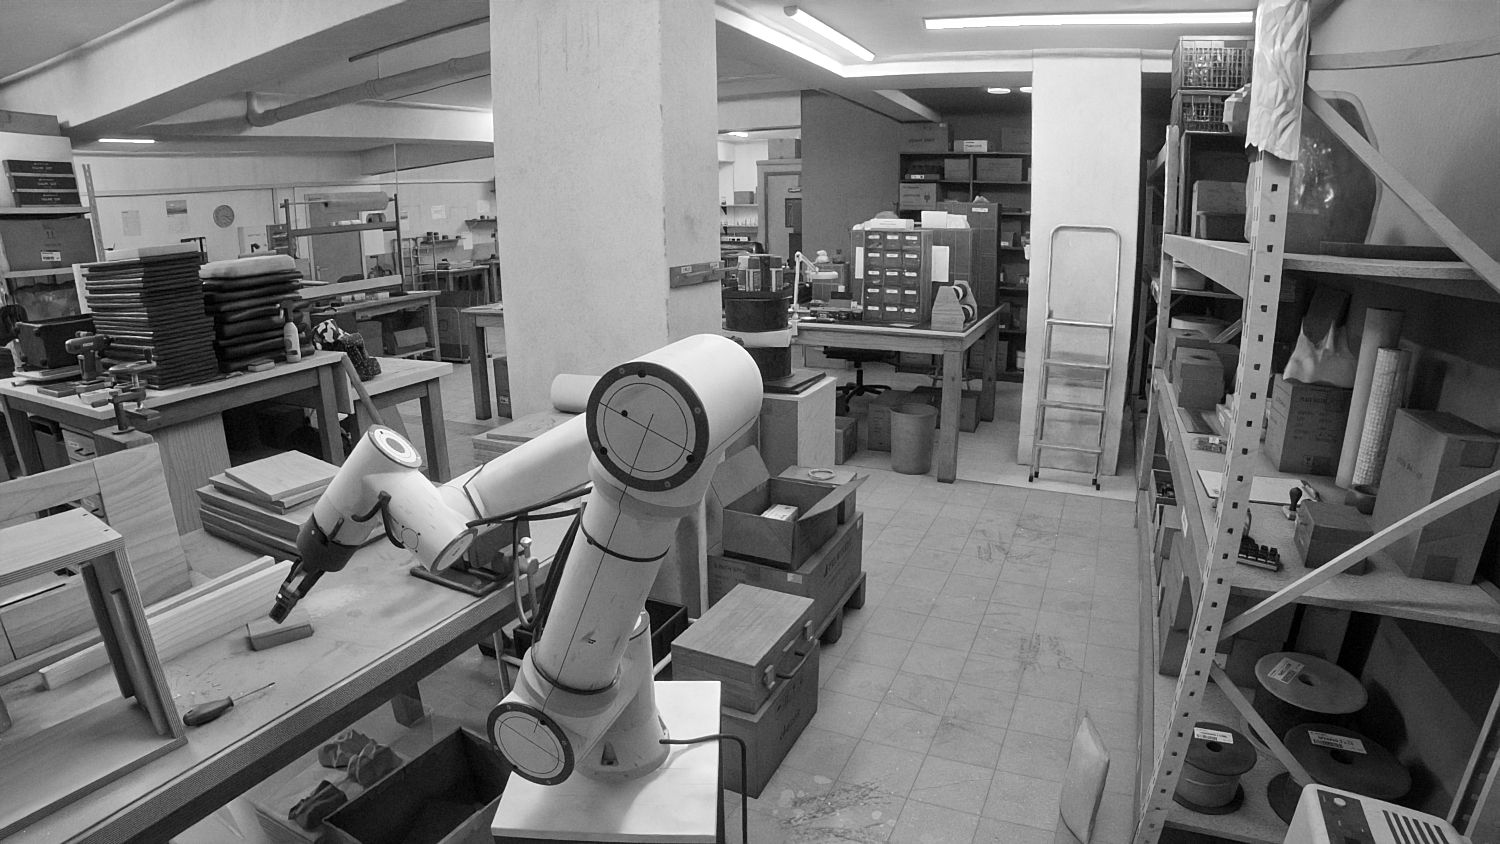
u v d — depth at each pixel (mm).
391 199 7900
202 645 1161
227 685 1055
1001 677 2419
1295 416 1852
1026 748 2058
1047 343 4163
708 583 2557
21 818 752
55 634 1103
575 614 770
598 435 685
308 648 1176
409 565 1497
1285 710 1602
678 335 2366
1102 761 1619
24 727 924
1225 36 2902
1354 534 1286
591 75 2203
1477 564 1216
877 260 4404
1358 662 1820
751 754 1892
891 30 3626
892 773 2004
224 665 1108
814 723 2244
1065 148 3915
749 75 6384
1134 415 4791
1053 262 4116
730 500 2516
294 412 3941
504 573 1385
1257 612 1257
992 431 5211
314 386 3076
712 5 2300
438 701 2343
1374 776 1337
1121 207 3861
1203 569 1380
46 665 1067
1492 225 1409
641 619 999
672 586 2561
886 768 2026
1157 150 4371
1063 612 2802
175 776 849
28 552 773
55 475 1088
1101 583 3006
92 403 1216
